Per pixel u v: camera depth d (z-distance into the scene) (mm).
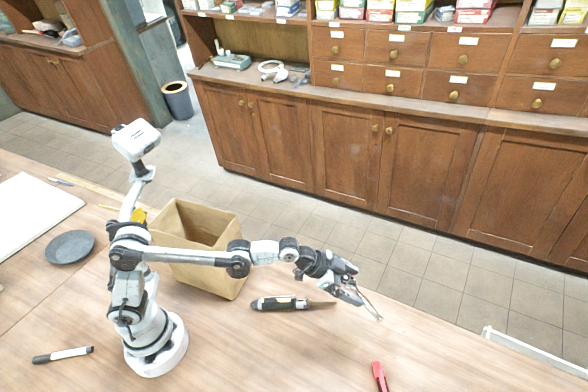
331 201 2547
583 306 1845
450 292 1955
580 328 1773
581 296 1881
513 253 2070
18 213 1371
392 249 2194
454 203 1981
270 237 2375
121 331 801
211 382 859
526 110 1582
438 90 1698
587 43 1362
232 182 2840
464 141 1725
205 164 3057
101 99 3114
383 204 2247
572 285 1925
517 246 1970
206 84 2346
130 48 3066
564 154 1571
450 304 1907
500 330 1792
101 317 1024
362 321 921
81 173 3160
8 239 1276
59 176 1541
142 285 752
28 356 971
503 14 1523
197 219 1015
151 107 3421
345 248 2239
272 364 871
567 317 1813
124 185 2970
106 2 2819
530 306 1864
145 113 3444
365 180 2201
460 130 1700
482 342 859
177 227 1030
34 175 1567
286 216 2498
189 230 1081
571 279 1949
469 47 1530
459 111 1655
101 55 2956
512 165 1701
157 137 874
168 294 1049
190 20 2241
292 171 2487
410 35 1607
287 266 1069
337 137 2092
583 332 1760
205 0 2076
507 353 838
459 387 798
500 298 1906
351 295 727
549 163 1621
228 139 2614
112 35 2994
